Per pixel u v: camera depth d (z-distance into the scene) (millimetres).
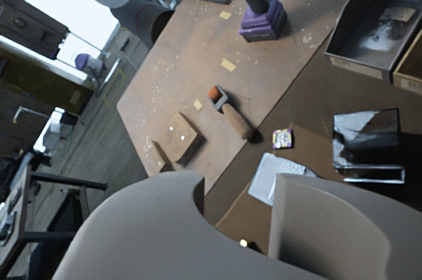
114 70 4017
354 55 408
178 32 901
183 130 624
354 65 378
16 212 1890
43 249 2357
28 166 2234
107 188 2764
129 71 3527
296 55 495
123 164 2692
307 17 509
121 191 63
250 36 577
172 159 615
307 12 513
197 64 738
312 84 448
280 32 540
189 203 53
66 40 4341
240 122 498
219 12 753
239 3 696
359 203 55
